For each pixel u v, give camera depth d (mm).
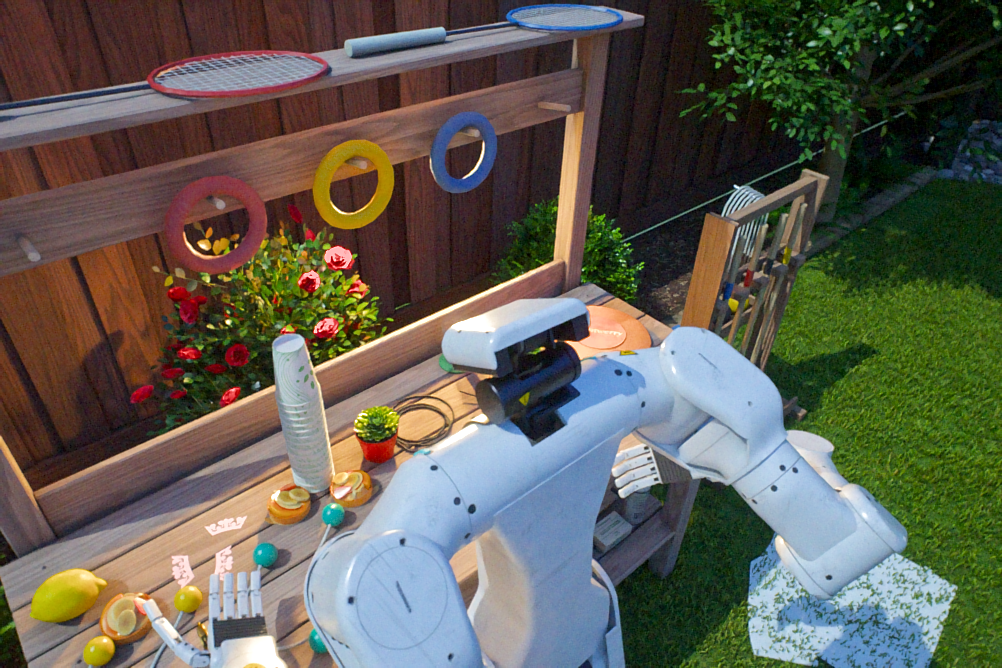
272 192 1198
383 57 1165
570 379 709
